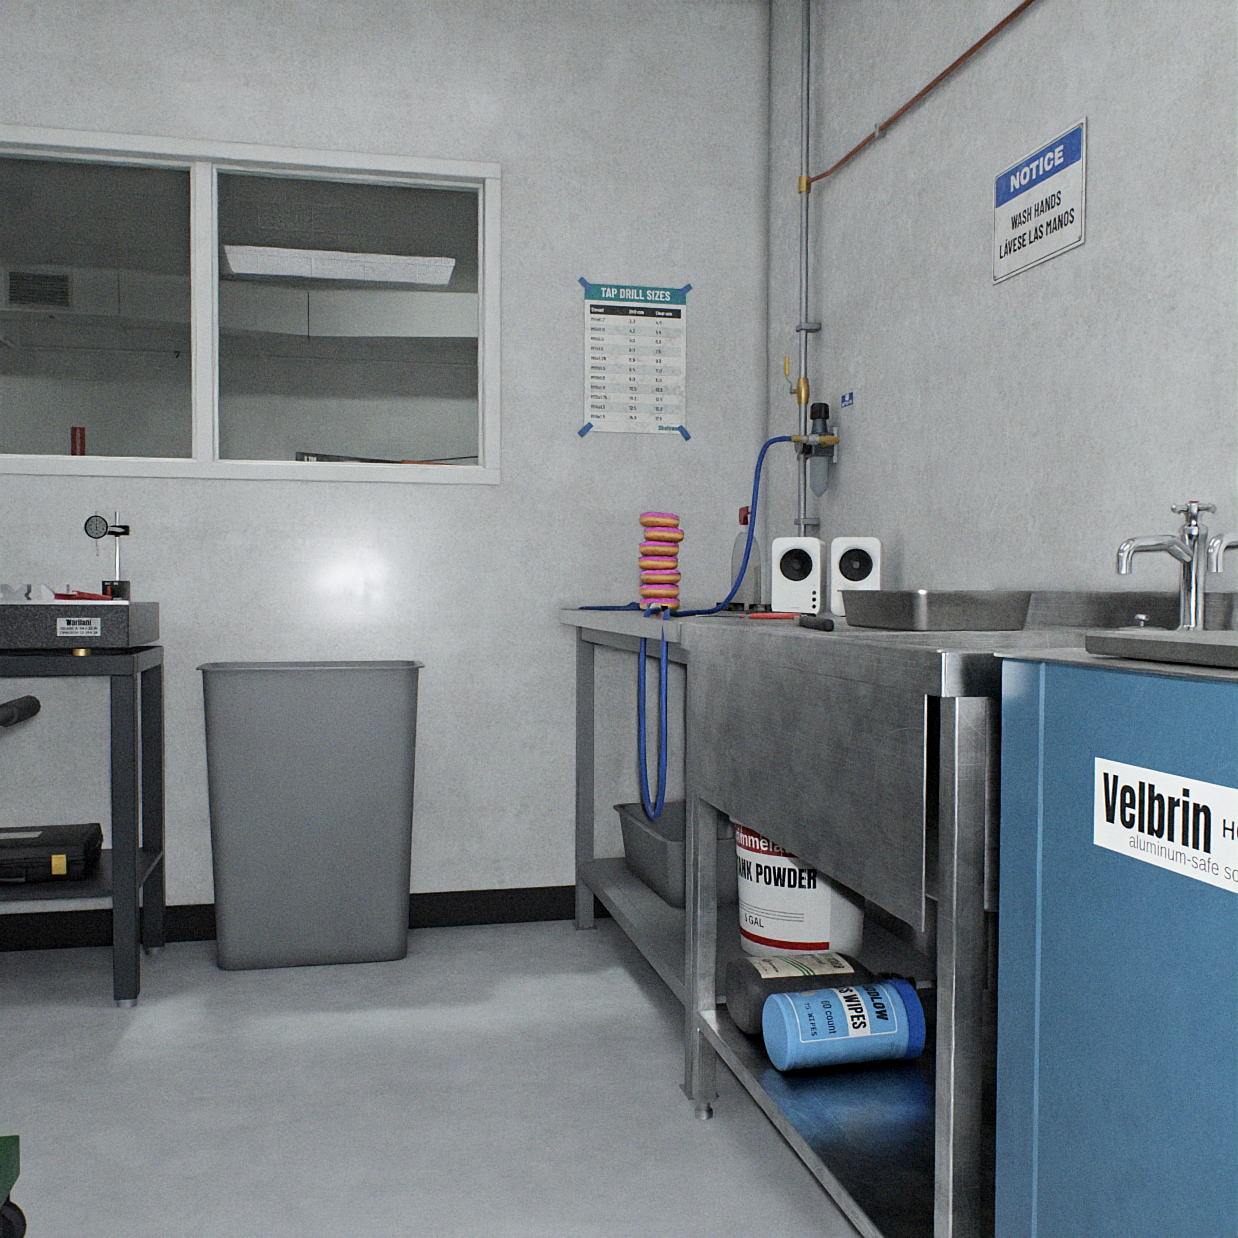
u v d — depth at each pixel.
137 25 3.199
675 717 3.576
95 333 9.236
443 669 3.424
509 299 3.434
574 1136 2.134
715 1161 2.043
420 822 3.423
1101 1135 1.048
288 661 3.271
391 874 3.109
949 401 2.511
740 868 2.587
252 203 9.456
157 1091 2.317
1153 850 0.978
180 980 2.969
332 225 9.591
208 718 2.995
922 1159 1.626
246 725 3.005
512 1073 2.409
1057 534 2.130
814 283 3.235
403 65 3.351
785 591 2.661
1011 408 2.277
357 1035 2.610
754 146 3.577
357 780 3.073
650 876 3.094
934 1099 1.817
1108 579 1.988
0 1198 1.669
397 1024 2.676
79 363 9.218
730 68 3.554
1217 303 1.736
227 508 3.285
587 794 3.418
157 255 9.316
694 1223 1.843
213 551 3.280
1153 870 0.979
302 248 9.547
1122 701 1.018
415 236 9.734
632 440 3.523
